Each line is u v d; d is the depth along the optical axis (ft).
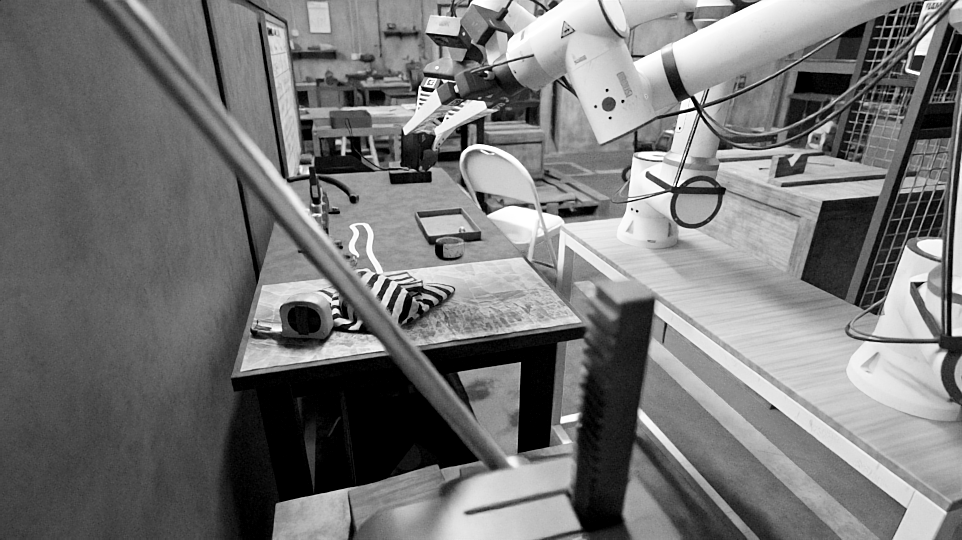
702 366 7.257
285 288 3.213
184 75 0.726
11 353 1.034
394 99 18.028
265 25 5.576
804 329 2.935
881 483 2.069
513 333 2.714
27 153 1.162
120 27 0.683
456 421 1.099
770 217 6.734
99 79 1.569
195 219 2.414
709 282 3.519
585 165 19.400
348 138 22.532
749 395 6.655
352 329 2.703
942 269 1.641
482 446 1.148
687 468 4.927
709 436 5.960
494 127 14.801
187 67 0.733
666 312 3.307
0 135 1.075
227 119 0.768
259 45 5.495
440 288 3.066
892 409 2.290
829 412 2.273
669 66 2.246
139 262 1.714
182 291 2.115
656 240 4.086
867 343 2.462
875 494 5.186
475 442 1.136
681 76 2.246
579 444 0.968
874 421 2.218
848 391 2.410
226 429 2.541
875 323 2.996
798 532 4.784
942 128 4.756
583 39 2.043
